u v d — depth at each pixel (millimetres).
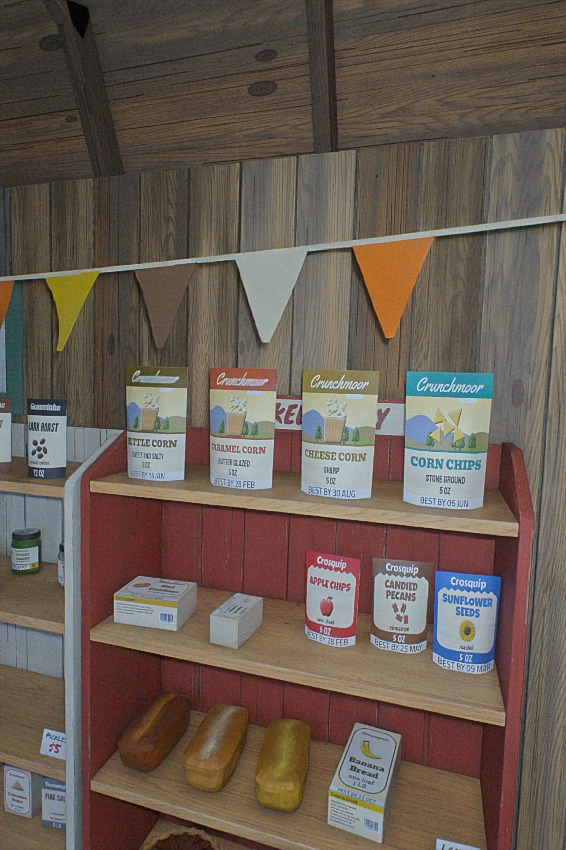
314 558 1058
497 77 1066
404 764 1164
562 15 993
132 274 1314
